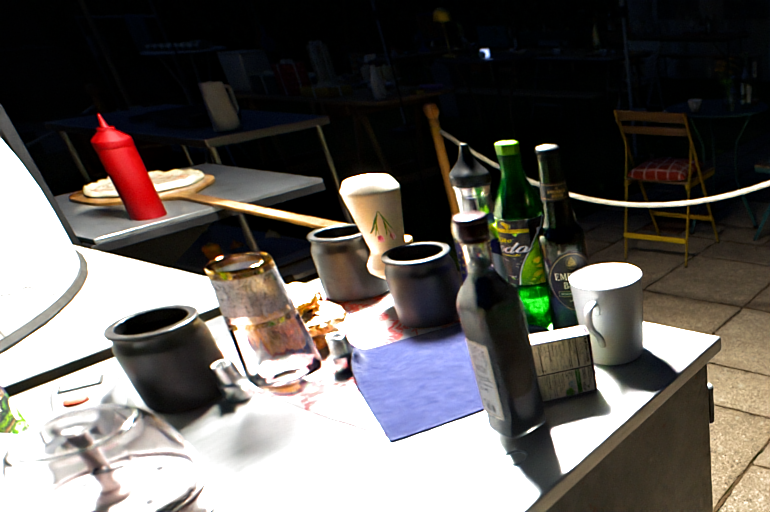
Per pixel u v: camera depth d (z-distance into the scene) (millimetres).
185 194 1873
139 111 3598
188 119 3083
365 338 911
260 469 671
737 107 4109
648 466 819
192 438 722
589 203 5104
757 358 2981
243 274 700
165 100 10725
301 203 5353
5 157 1036
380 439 709
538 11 12752
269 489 644
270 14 12339
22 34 9493
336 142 7413
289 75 4859
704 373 895
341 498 629
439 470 661
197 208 1794
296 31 12795
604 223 4688
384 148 7059
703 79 10836
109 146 1614
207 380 769
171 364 737
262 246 3619
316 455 688
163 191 1909
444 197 5373
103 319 999
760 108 4054
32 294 981
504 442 698
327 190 5638
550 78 7860
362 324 949
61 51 9299
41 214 1061
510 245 842
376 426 728
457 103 8370
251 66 5106
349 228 1029
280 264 3412
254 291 711
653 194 5270
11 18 9365
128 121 3325
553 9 12503
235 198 1868
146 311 768
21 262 971
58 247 1081
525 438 703
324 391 795
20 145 1422
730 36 8510
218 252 3540
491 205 877
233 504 627
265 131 3053
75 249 1237
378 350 875
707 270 3886
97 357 915
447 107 8452
